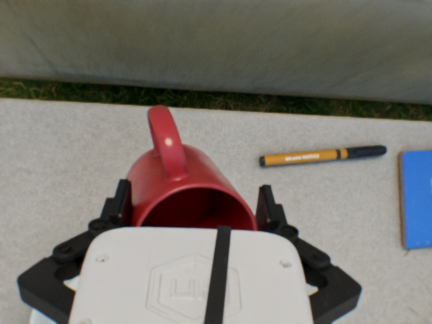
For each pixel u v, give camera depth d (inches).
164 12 22.96
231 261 7.50
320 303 7.94
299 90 43.26
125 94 44.75
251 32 25.84
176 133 10.25
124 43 28.74
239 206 11.72
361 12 22.29
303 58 31.34
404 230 18.02
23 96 42.92
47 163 15.64
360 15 22.71
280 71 35.48
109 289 6.83
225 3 21.52
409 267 18.25
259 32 25.81
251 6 21.82
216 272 7.06
